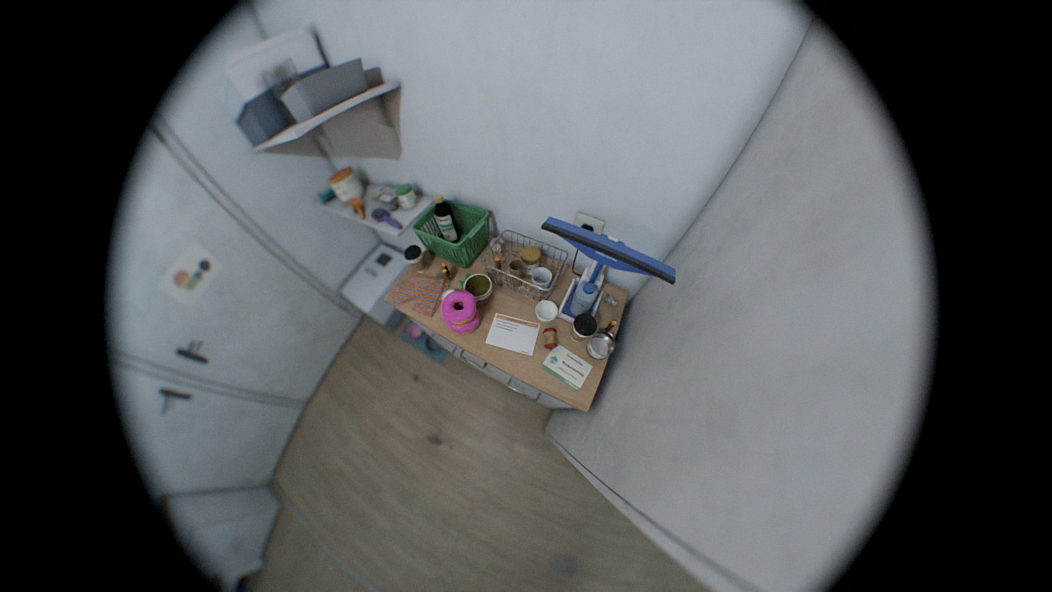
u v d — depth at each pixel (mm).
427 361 1479
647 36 166
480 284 703
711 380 193
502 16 208
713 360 204
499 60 293
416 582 726
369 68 354
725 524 81
